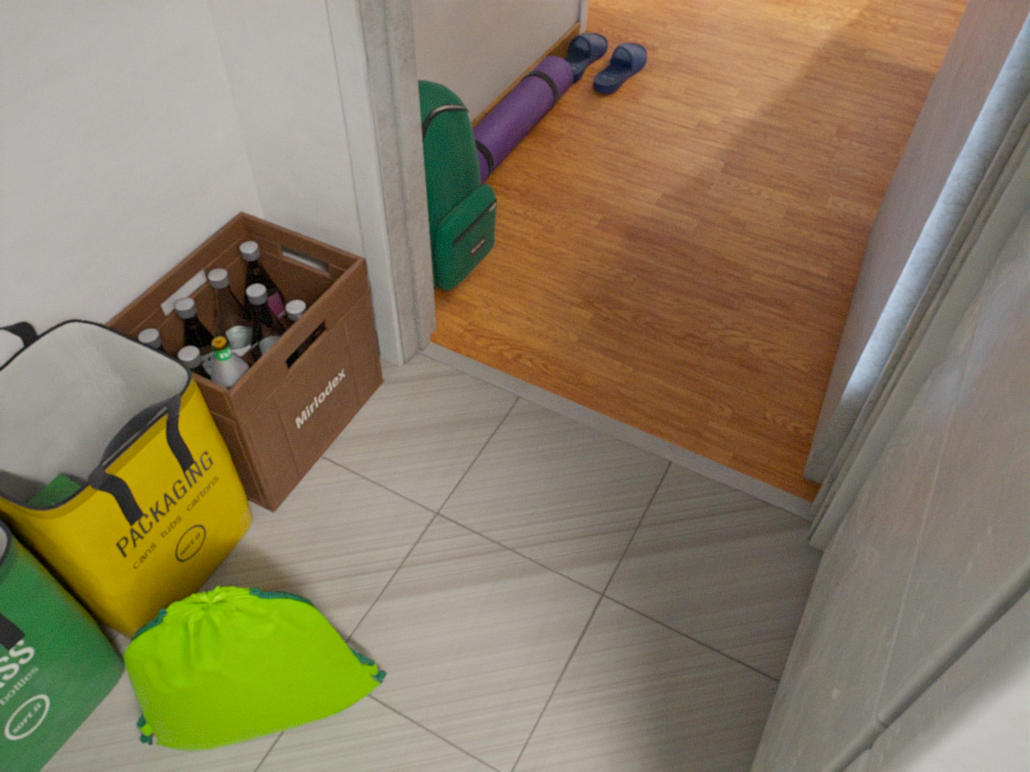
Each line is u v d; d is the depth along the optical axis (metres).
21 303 1.245
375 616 1.403
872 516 1.073
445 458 1.617
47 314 1.293
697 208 2.143
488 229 1.886
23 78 1.118
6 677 1.081
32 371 1.265
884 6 2.900
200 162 1.457
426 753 1.263
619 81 2.489
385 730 1.283
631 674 1.348
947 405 0.879
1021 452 0.548
